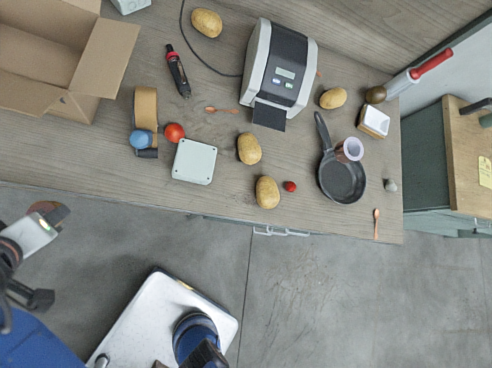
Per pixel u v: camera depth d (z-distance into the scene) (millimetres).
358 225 866
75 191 611
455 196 1036
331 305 1718
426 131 1237
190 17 809
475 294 2186
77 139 634
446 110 1141
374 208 903
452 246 2208
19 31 634
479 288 2216
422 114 1276
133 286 1358
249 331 1509
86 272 1302
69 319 1242
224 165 749
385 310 1852
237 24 864
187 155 662
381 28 868
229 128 778
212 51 811
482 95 1142
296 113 808
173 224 1487
